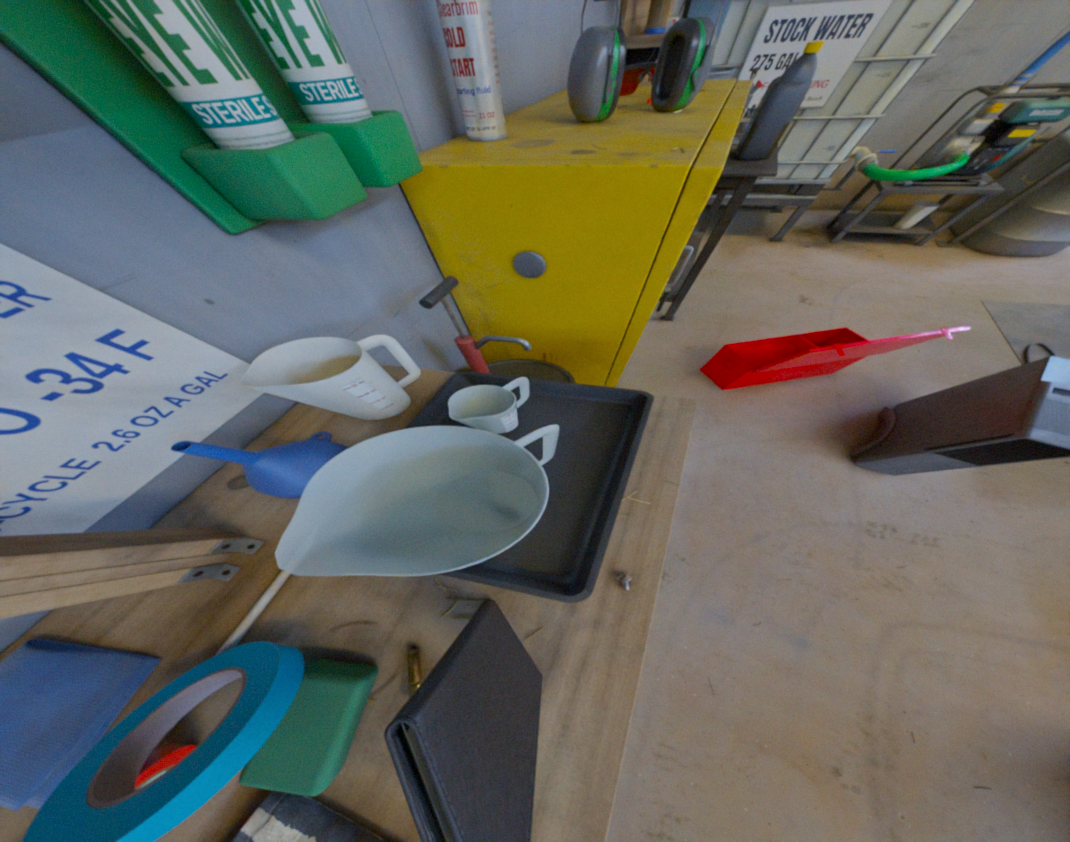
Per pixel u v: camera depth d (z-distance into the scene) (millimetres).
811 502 1133
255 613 272
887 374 1488
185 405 318
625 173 380
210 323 314
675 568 1023
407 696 239
